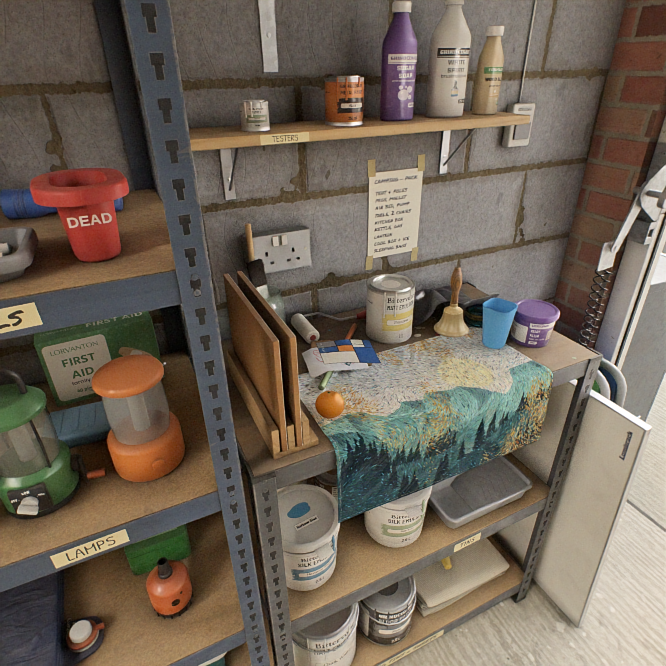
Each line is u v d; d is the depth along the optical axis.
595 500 1.172
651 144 1.231
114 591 0.975
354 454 0.808
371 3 0.932
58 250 0.600
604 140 1.327
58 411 0.842
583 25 1.173
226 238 1.014
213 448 0.674
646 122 1.217
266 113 0.833
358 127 0.867
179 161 0.488
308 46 0.917
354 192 1.100
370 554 1.096
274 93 0.927
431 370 0.987
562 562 1.368
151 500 0.703
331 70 0.955
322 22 0.909
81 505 0.696
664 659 1.321
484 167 1.233
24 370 0.952
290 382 0.726
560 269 1.555
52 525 0.666
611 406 1.044
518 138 1.200
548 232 1.451
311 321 1.185
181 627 0.910
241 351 0.892
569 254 1.514
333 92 0.869
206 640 0.889
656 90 1.179
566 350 1.051
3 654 0.832
